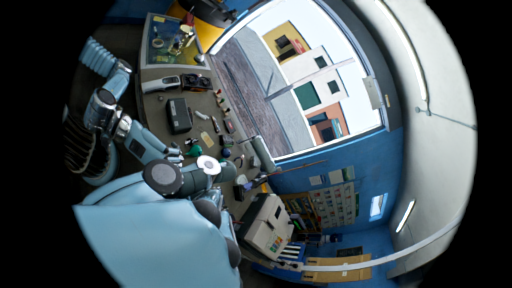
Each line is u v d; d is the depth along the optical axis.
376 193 1.418
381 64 0.751
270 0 1.014
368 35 0.654
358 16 0.598
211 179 0.067
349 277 0.408
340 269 0.280
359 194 1.589
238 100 2.450
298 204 2.152
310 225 2.394
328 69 2.562
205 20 0.650
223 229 0.051
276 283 1.145
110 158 0.263
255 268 1.063
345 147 1.474
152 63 0.539
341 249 1.684
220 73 2.161
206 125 0.577
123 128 0.090
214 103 0.673
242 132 2.226
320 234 2.416
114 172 0.289
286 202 2.281
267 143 2.922
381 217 1.474
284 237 0.544
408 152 0.847
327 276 0.570
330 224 2.103
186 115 0.422
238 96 2.499
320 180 1.830
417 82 0.361
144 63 0.258
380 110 1.114
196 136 0.505
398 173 1.112
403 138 0.954
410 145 0.781
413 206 0.553
